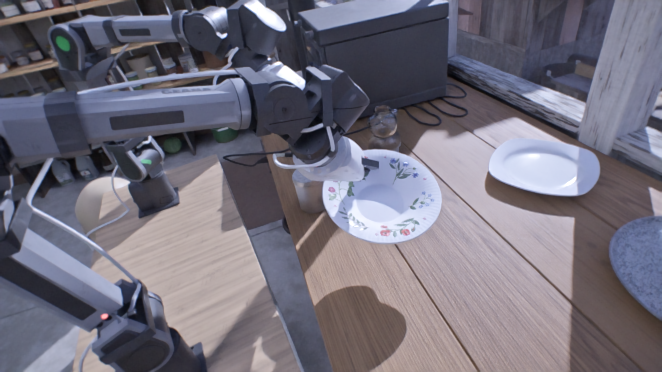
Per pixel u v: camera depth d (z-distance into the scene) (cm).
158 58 289.7
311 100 43.7
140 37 61.6
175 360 46.1
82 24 62.8
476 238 66.3
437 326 53.4
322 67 44.5
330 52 98.4
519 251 62.3
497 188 76.8
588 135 85.3
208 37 58.0
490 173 78.0
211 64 280.3
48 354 160.6
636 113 77.1
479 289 57.4
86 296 36.5
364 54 101.2
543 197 72.4
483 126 98.9
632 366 45.1
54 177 300.0
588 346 47.9
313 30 99.9
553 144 83.5
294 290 168.5
